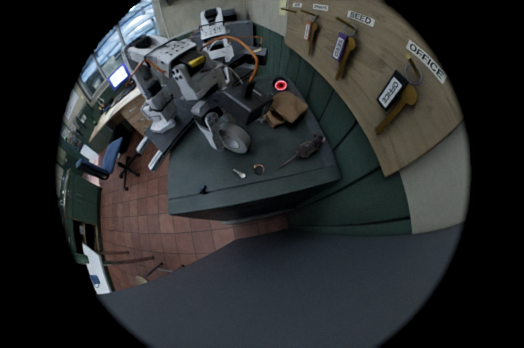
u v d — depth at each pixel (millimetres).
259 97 128
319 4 84
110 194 1035
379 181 169
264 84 380
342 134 252
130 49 51
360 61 111
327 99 265
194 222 1019
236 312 83
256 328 56
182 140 299
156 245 901
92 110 551
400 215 120
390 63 65
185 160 279
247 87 108
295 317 64
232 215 445
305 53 237
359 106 159
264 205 352
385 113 113
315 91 302
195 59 104
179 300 91
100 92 499
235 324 62
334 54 141
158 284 121
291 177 267
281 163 278
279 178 266
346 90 173
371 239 170
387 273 62
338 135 267
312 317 58
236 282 169
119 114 999
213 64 134
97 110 662
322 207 417
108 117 614
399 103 78
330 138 303
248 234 1002
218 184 260
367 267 97
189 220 1023
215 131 192
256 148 290
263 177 267
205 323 57
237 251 455
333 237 307
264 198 252
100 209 915
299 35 215
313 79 288
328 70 194
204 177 265
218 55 180
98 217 815
